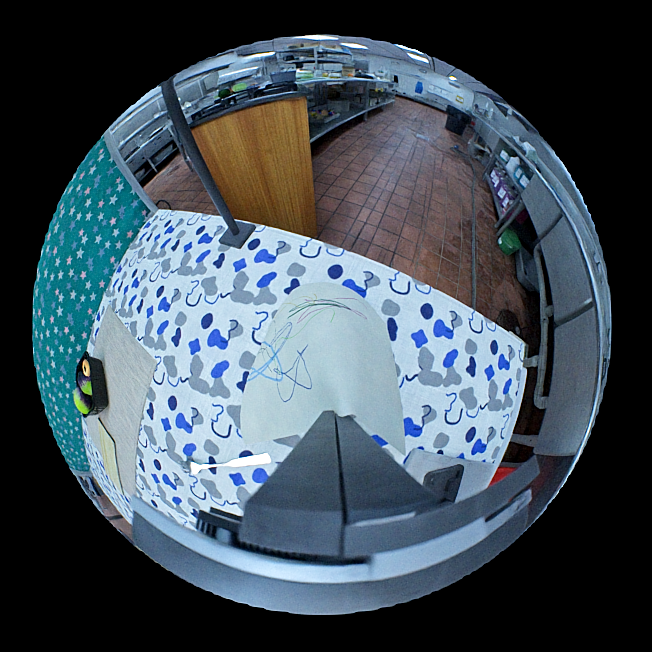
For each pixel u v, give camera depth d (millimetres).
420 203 1293
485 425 245
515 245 1001
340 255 338
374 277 324
